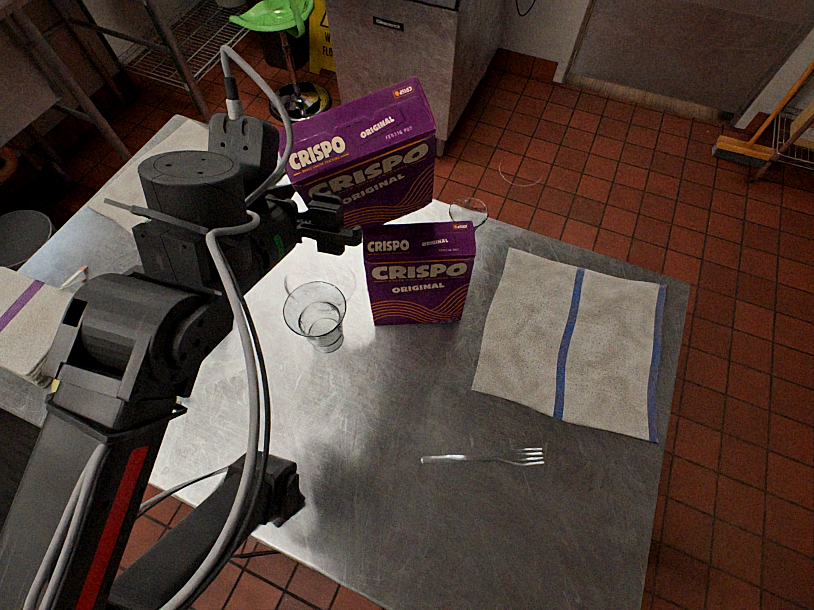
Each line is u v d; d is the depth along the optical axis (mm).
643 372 743
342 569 616
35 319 744
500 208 2066
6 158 1693
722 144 2147
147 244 288
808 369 1695
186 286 301
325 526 640
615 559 621
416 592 603
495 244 873
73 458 253
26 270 846
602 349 764
